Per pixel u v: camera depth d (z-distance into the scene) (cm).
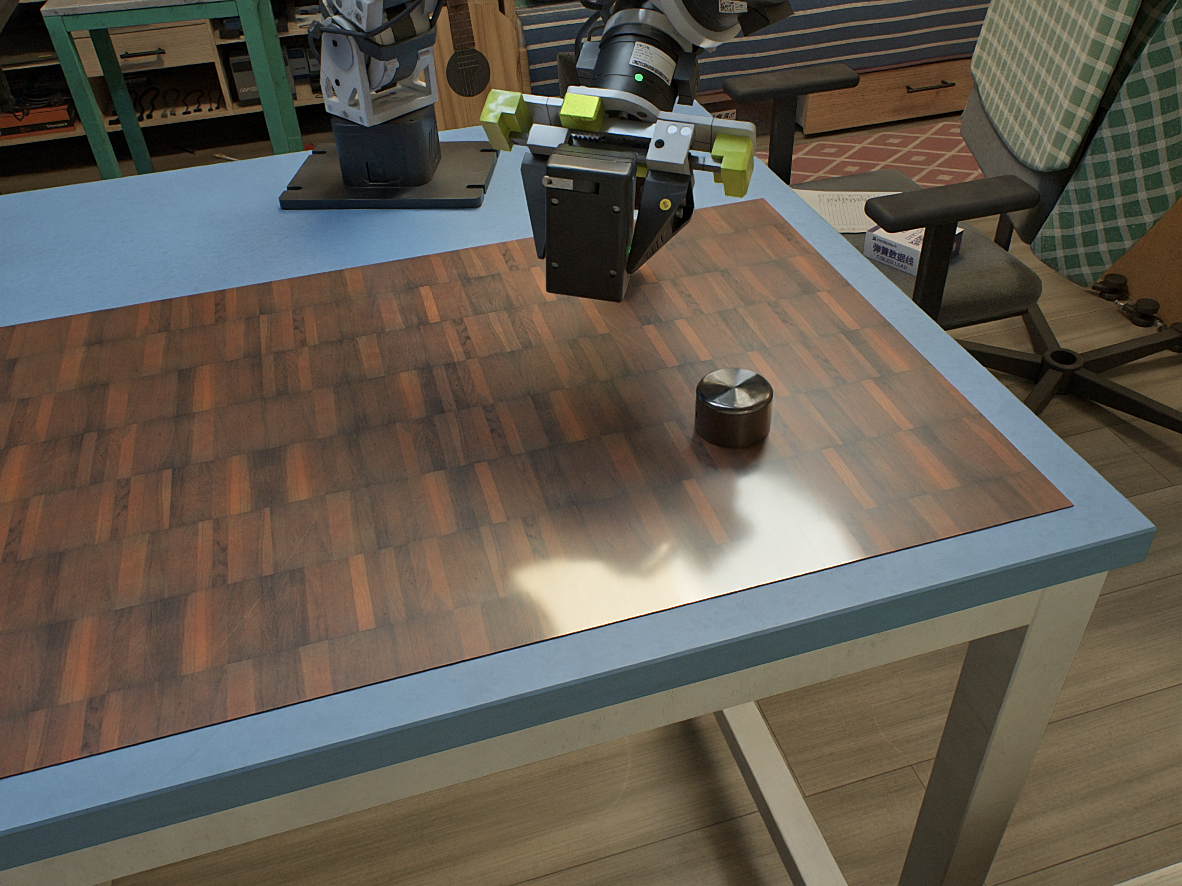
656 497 56.4
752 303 72.4
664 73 59.7
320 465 59.7
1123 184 130.7
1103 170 131.4
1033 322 221.8
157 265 80.7
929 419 61.0
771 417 61.8
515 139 61.7
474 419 62.7
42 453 61.7
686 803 140.0
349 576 52.4
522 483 57.7
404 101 86.6
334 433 62.1
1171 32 120.1
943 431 60.0
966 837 71.8
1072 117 131.4
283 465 59.9
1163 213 130.3
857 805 138.8
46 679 47.8
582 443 60.4
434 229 83.9
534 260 78.8
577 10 281.0
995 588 52.1
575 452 59.8
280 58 245.0
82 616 50.9
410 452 60.4
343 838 137.8
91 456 61.2
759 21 57.0
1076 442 198.5
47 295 77.5
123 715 46.0
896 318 70.3
